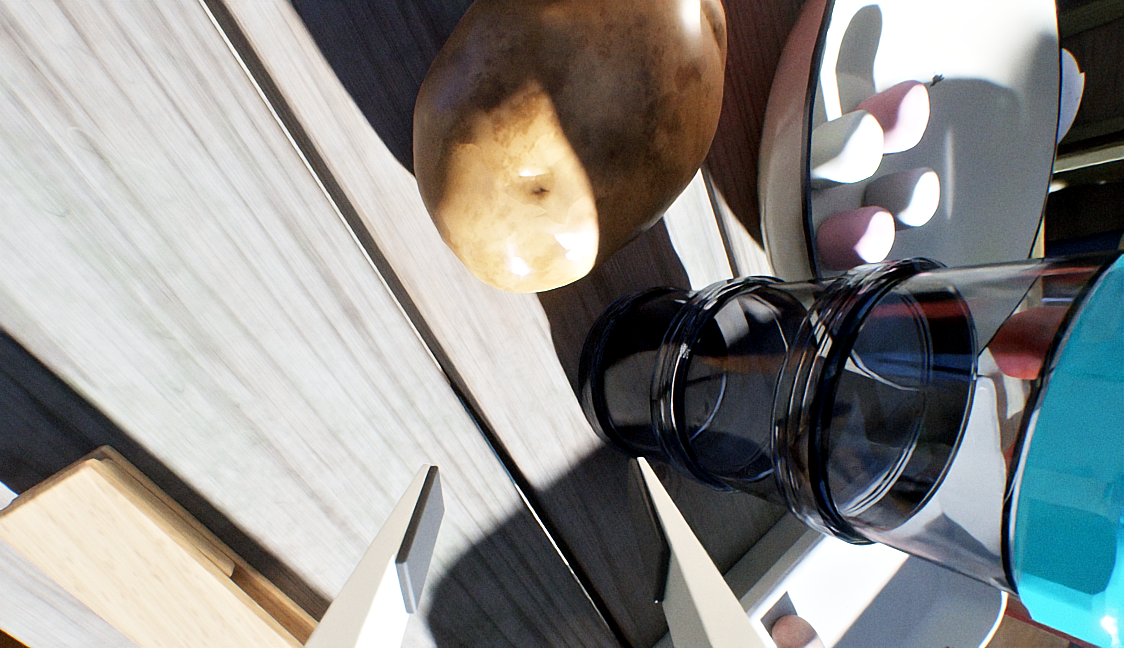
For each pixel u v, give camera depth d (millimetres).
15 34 108
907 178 235
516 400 187
